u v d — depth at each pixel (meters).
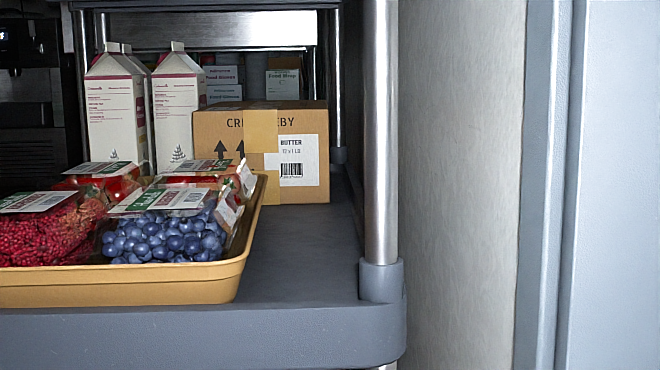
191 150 0.993
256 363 0.466
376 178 0.455
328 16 1.268
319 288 0.562
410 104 0.778
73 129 3.278
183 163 0.773
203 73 1.022
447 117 0.600
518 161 0.417
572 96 0.334
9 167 3.166
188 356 0.463
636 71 0.322
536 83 0.352
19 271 0.469
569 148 0.340
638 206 0.336
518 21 0.409
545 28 0.337
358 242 0.705
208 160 0.795
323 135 0.884
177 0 0.950
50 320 0.454
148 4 0.949
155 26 1.274
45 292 0.481
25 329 0.454
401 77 0.834
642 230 0.339
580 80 0.324
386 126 0.448
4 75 3.322
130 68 0.955
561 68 0.331
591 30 0.317
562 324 0.355
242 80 2.415
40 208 0.536
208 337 0.461
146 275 0.479
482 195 0.498
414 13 0.737
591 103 0.324
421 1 0.697
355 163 1.439
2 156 3.154
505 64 0.436
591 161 0.329
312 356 0.466
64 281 0.477
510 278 0.439
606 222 0.336
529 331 0.373
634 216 0.337
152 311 0.456
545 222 0.347
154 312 0.456
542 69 0.343
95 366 0.461
